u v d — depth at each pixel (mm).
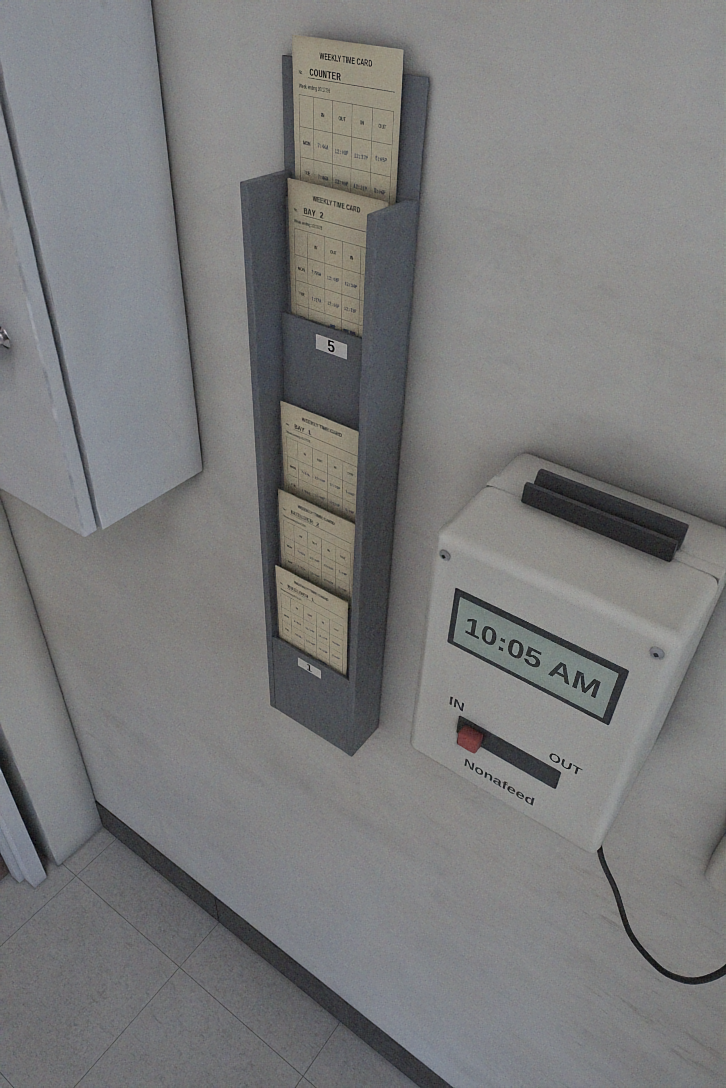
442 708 564
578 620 447
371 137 500
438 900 979
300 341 611
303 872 1186
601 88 418
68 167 554
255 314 583
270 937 1426
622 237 450
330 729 823
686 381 470
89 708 1384
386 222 490
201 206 630
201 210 632
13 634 1277
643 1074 898
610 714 468
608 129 426
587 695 471
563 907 824
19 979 1457
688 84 394
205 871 1456
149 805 1456
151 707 1214
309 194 541
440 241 520
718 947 710
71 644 1281
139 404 699
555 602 450
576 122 434
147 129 595
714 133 398
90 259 599
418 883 987
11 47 491
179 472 779
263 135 561
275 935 1405
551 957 888
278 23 510
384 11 466
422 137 486
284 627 784
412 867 976
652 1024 836
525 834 799
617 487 527
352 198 522
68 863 1638
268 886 1303
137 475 732
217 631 968
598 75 416
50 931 1528
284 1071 1359
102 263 609
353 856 1058
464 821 854
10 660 1294
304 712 838
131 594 1058
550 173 456
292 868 1204
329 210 538
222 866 1387
